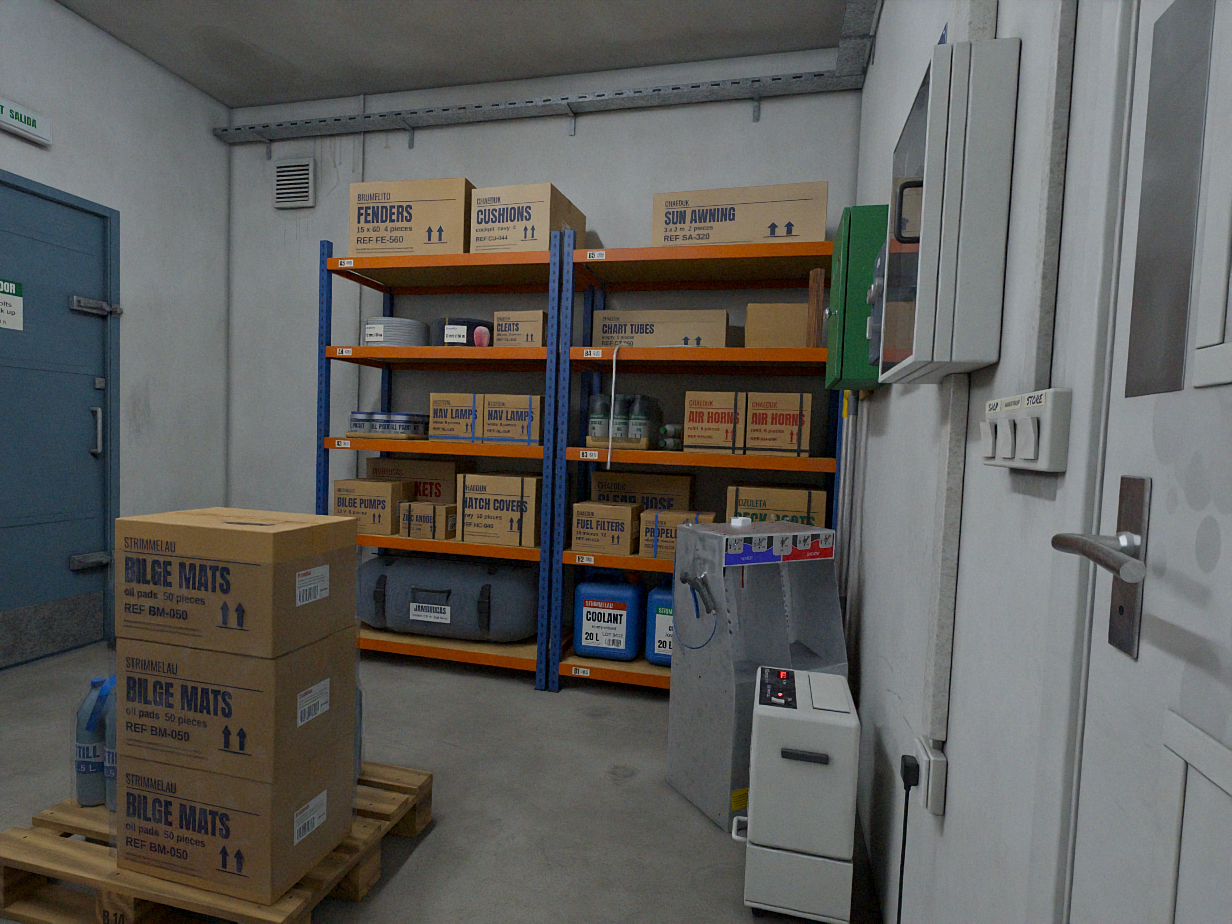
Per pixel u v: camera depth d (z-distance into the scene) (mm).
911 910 1258
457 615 2973
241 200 3786
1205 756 447
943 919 1045
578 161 3289
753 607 2091
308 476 3750
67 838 1497
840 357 1781
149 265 3344
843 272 1771
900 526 1559
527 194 2819
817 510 2558
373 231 3027
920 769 1097
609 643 2833
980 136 905
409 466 3279
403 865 1657
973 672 958
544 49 3077
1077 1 719
